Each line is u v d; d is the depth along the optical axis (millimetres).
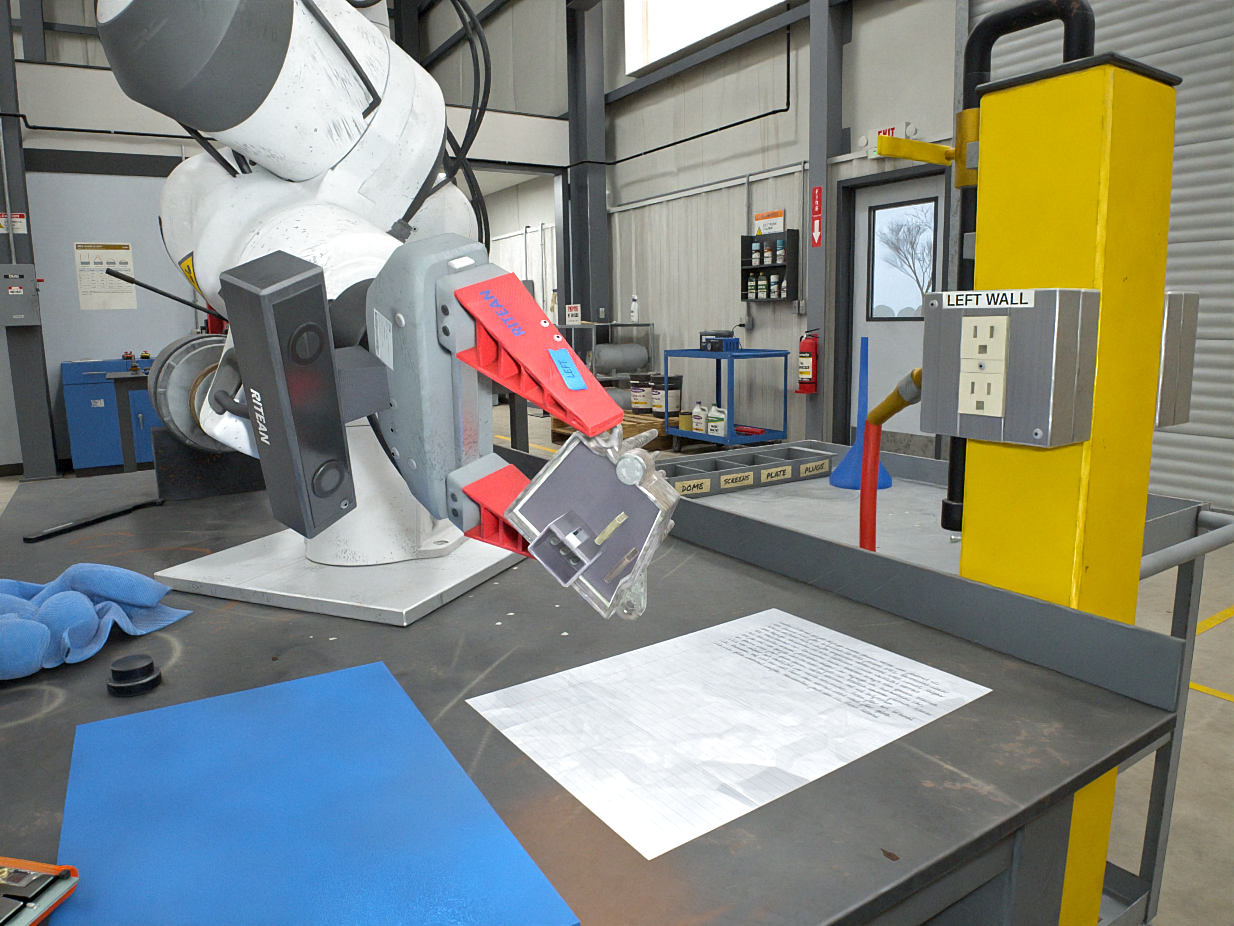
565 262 8971
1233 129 3856
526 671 600
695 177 7773
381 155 423
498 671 601
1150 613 3042
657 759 475
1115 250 542
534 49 10196
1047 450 581
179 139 6843
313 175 420
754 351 6358
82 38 11045
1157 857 1243
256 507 1164
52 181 6393
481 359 309
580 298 9130
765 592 764
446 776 453
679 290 7964
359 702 544
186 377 1014
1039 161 562
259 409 330
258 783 446
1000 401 548
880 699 543
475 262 325
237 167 439
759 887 364
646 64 8406
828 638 650
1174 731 1205
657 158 8235
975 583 626
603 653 631
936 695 546
